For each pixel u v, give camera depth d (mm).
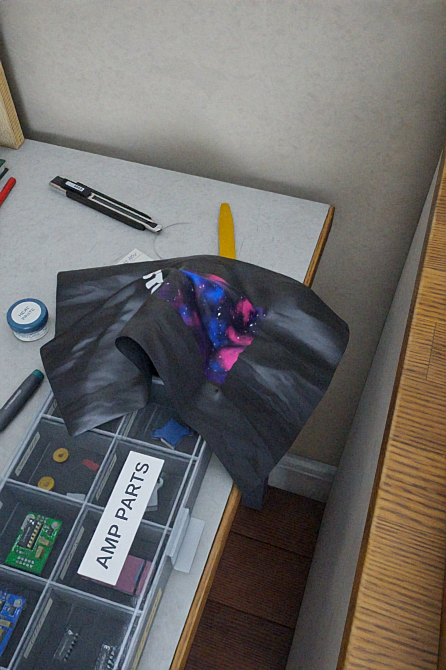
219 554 451
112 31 611
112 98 671
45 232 633
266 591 1135
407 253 702
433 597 269
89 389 458
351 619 268
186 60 608
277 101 610
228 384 478
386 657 255
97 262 608
